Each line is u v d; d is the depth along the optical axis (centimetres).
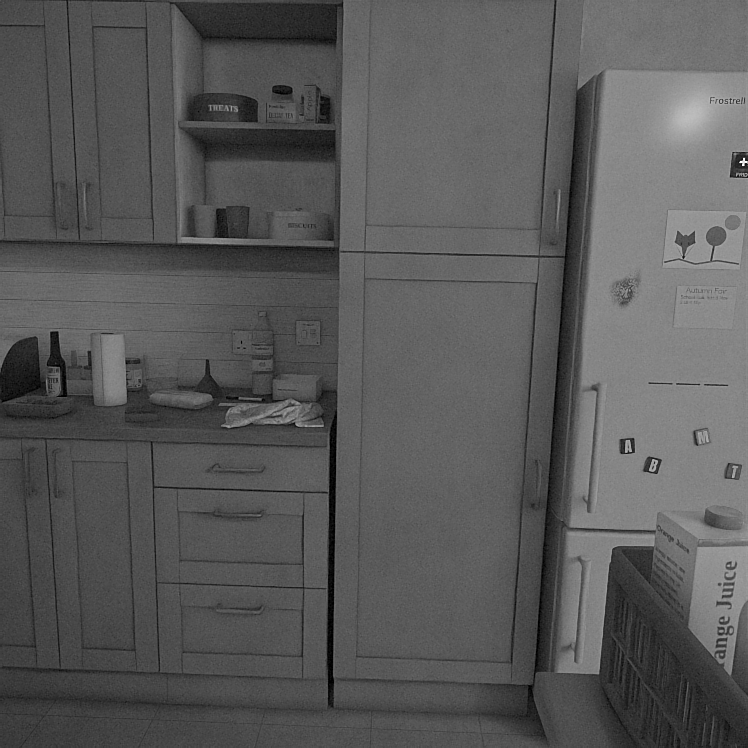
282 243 204.3
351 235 175.9
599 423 166.7
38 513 191.1
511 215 174.6
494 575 192.2
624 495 176.0
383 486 188.5
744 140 159.8
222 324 238.9
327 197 230.0
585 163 170.1
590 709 71.6
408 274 177.3
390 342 181.3
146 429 183.7
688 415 171.8
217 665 197.8
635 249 165.0
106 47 194.8
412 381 183.0
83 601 196.2
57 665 199.3
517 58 167.9
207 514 190.4
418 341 181.0
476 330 180.1
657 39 219.2
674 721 57.6
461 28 167.0
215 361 241.3
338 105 196.8
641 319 167.9
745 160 160.4
